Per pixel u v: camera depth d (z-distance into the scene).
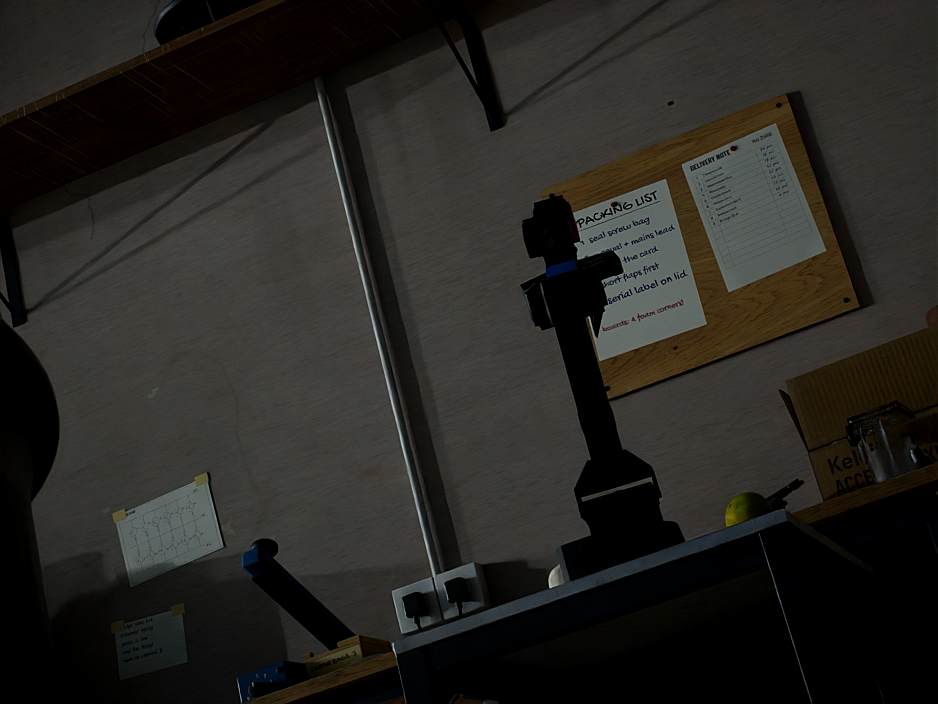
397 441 3.783
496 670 2.367
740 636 2.503
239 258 4.033
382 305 3.883
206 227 4.084
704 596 2.325
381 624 3.682
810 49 3.723
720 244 3.657
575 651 2.430
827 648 2.021
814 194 3.622
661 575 2.105
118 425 4.016
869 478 2.784
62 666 3.895
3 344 0.699
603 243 3.742
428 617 3.612
